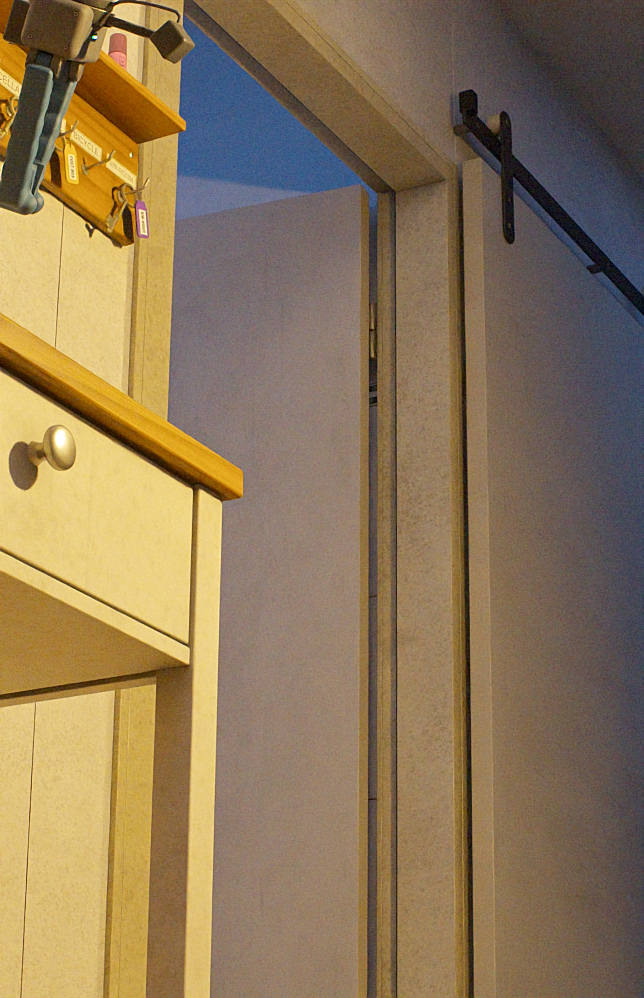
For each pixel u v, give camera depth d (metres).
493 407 3.652
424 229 3.750
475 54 4.004
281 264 3.810
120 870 2.565
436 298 3.693
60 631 1.627
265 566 3.626
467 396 3.650
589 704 3.812
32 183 1.820
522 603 3.624
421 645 3.498
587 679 3.823
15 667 1.712
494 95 4.053
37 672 1.723
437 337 3.667
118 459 1.660
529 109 4.202
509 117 3.925
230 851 3.480
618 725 3.919
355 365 3.686
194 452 1.728
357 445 3.634
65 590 1.571
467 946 3.342
